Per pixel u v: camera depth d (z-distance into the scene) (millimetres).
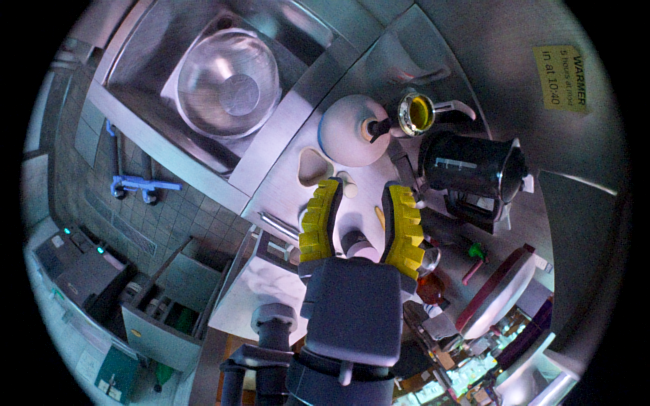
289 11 257
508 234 590
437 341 1656
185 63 293
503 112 242
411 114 297
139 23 133
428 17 193
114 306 800
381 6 218
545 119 158
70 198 622
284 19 293
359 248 359
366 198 408
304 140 326
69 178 572
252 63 404
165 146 260
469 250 299
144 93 302
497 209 266
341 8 237
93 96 145
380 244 476
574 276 100
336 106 222
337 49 272
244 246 934
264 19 324
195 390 350
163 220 1044
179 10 202
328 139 239
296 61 456
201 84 379
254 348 306
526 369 727
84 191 698
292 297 471
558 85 91
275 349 347
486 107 273
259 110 468
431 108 238
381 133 178
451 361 1583
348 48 275
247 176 325
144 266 1115
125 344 499
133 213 947
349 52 279
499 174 219
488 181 242
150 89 320
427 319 1641
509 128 257
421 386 2085
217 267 1300
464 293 338
